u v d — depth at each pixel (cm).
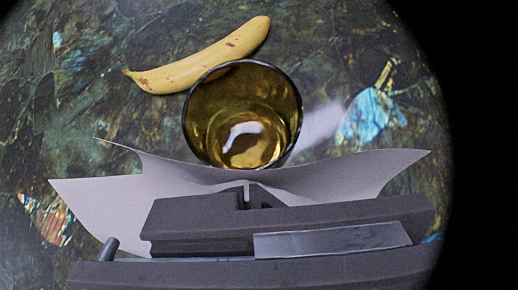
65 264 25.0
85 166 26.2
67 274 24.7
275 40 22.6
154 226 6.9
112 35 28.5
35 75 31.6
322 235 5.6
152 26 27.0
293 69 21.7
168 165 19.6
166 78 22.2
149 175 12.1
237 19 24.1
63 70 30.0
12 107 32.0
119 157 25.2
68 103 28.6
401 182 17.7
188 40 25.3
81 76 28.8
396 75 19.0
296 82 21.4
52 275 25.3
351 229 5.5
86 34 30.0
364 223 5.5
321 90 20.7
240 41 20.8
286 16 22.7
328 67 20.8
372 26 20.2
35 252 26.4
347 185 16.9
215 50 21.2
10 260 27.5
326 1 21.8
